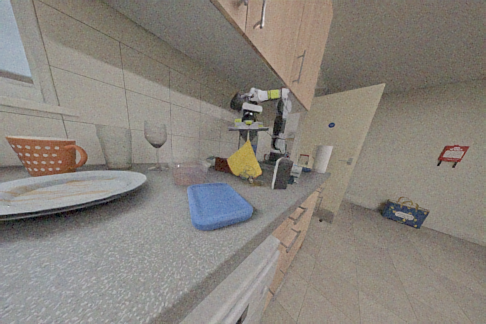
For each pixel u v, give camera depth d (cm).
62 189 21.2
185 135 61.2
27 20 33.8
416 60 142.0
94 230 15.1
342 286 89.2
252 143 86.3
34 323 7.6
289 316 69.4
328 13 79.3
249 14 37.8
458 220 176.3
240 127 50.7
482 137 159.4
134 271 11.2
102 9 35.3
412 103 196.6
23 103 30.1
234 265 15.2
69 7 31.7
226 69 58.2
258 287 19.1
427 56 135.2
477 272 117.5
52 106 33.0
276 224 23.9
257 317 26.4
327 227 160.8
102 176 27.5
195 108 61.3
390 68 158.7
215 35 40.4
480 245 163.4
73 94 35.1
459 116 169.4
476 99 160.1
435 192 188.1
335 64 163.7
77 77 34.9
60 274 10.3
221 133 77.1
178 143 59.7
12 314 7.9
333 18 109.6
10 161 31.1
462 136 169.0
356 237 147.6
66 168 29.5
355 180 256.0
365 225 177.6
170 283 10.6
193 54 50.7
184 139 61.3
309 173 80.0
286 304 74.7
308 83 85.4
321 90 206.7
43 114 32.6
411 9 96.5
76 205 17.0
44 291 9.1
